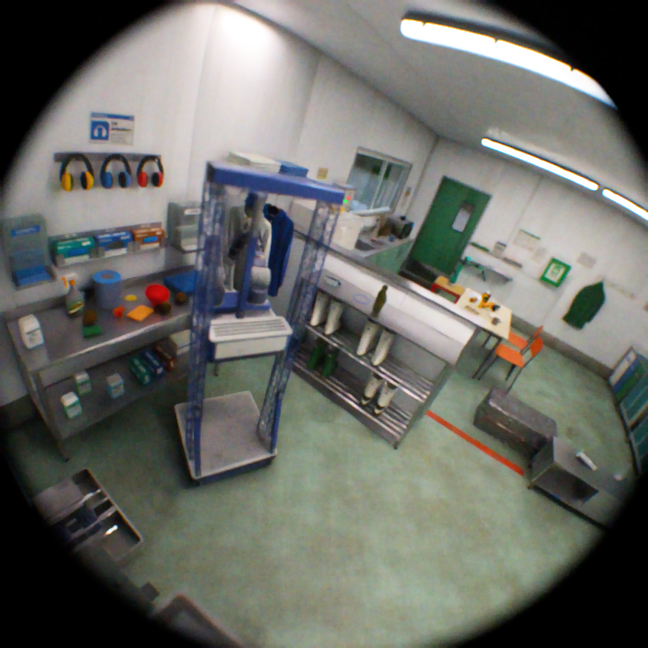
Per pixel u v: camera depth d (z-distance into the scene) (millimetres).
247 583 1575
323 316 2870
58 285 1702
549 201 5136
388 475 2469
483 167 5541
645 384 3970
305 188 1241
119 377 1996
